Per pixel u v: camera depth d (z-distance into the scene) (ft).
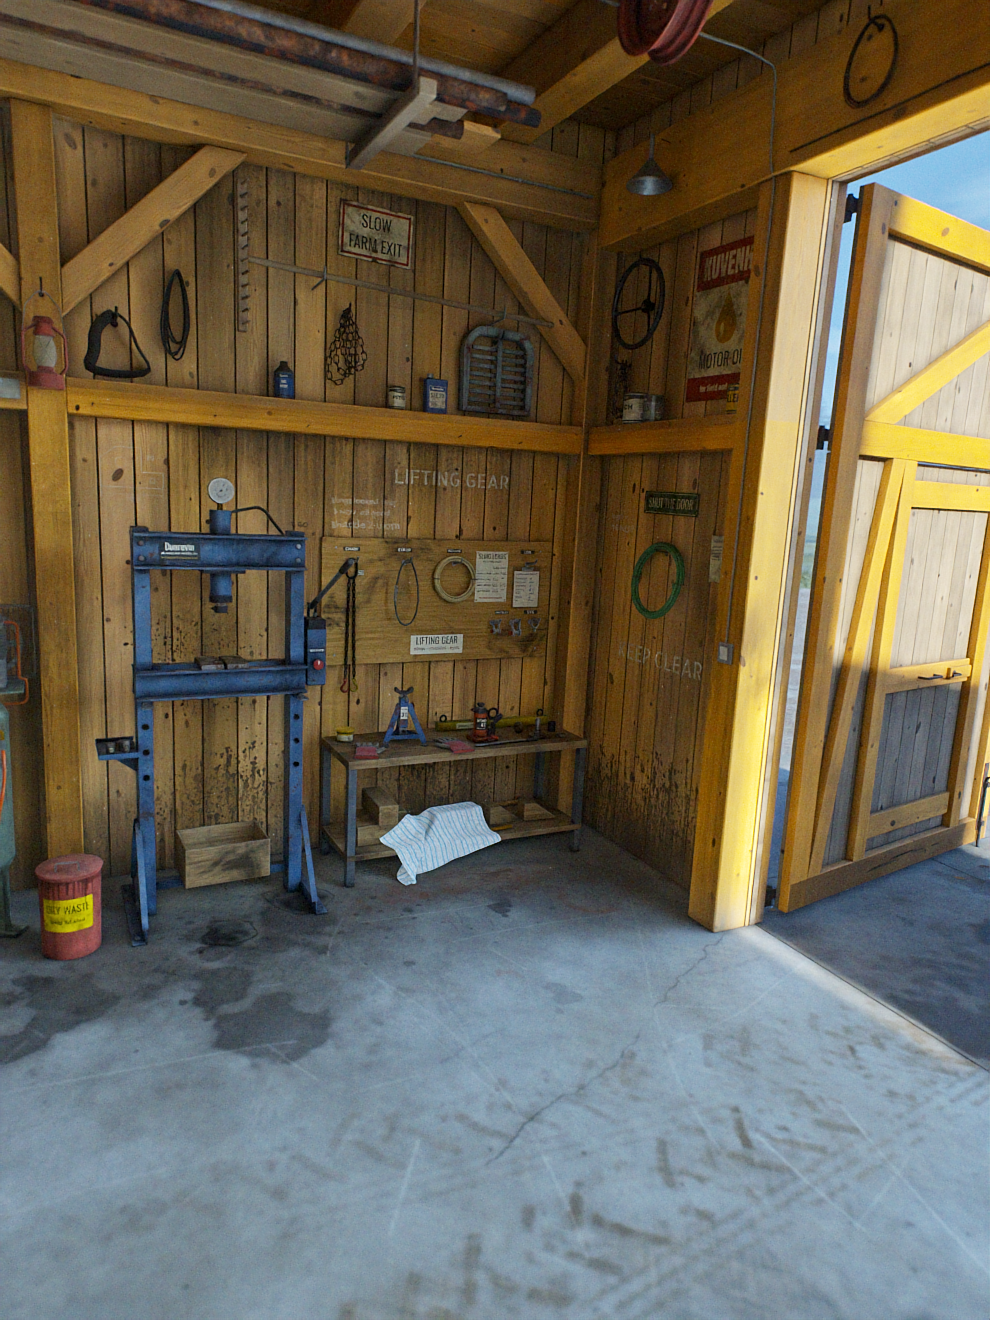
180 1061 9.440
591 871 14.753
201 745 13.951
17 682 11.890
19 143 11.140
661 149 13.106
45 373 11.290
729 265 12.823
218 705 13.957
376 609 14.746
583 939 12.447
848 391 11.990
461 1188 7.900
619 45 10.770
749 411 11.719
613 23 10.662
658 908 13.523
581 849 15.667
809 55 10.617
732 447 12.294
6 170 11.512
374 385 14.113
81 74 9.713
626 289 15.089
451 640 15.467
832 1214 7.844
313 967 11.385
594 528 15.894
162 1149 8.204
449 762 16.027
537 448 15.105
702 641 13.673
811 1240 7.556
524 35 12.195
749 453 11.791
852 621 13.262
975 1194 8.180
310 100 10.020
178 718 13.717
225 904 12.983
